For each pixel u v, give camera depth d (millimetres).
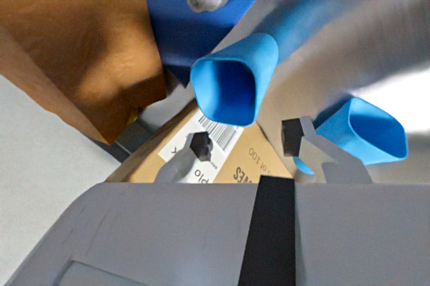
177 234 55
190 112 175
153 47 233
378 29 123
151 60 242
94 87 190
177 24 202
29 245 367
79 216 78
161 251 53
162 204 65
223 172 193
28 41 126
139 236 60
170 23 206
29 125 398
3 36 125
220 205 56
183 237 53
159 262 51
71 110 201
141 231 61
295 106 204
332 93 172
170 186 71
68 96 168
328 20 133
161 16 206
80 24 157
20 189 372
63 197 416
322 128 179
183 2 179
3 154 365
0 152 363
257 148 248
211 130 189
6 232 350
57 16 137
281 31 154
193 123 173
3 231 348
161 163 143
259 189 53
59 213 406
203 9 136
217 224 52
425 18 109
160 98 307
